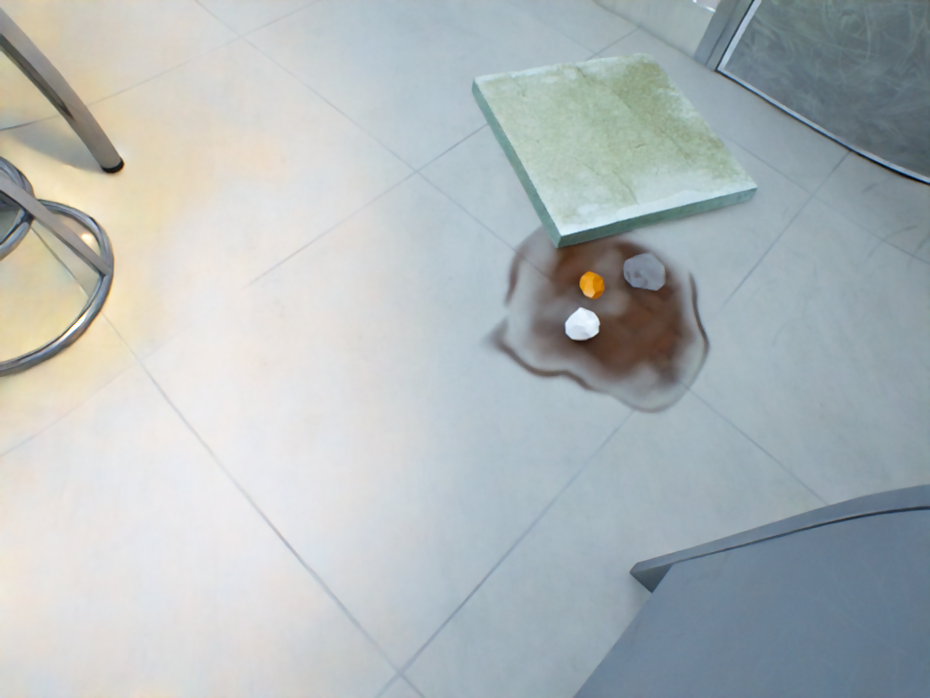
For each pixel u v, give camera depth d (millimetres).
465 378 839
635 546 740
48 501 707
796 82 1155
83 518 700
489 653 666
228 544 702
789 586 338
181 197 964
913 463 829
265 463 755
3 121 1014
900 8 1014
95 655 633
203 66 1139
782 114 1215
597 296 919
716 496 781
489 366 852
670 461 802
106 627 645
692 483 788
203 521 713
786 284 977
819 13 1068
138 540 693
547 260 959
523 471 778
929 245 1051
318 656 650
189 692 621
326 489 745
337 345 849
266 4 1262
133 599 661
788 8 1092
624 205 981
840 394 877
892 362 915
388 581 697
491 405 821
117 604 657
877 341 934
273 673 636
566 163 1020
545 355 869
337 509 734
